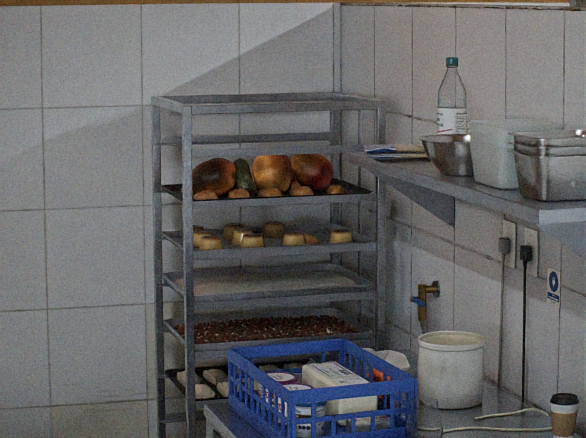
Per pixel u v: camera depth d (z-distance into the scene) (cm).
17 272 488.3
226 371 489.0
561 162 316.6
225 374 477.4
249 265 510.6
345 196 454.1
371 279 490.5
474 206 408.9
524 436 341.9
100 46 489.6
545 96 365.3
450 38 421.3
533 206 311.9
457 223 420.6
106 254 496.2
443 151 360.9
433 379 366.6
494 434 344.1
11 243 486.9
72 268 493.4
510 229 385.3
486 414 361.2
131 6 491.3
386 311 477.8
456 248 421.8
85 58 488.5
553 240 363.4
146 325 502.3
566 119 354.9
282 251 450.0
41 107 485.8
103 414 500.7
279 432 335.1
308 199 450.8
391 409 336.5
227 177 459.8
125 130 494.4
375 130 482.6
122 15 490.7
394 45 463.8
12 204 485.9
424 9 439.2
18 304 489.3
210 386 471.1
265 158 463.8
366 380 355.6
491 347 400.2
